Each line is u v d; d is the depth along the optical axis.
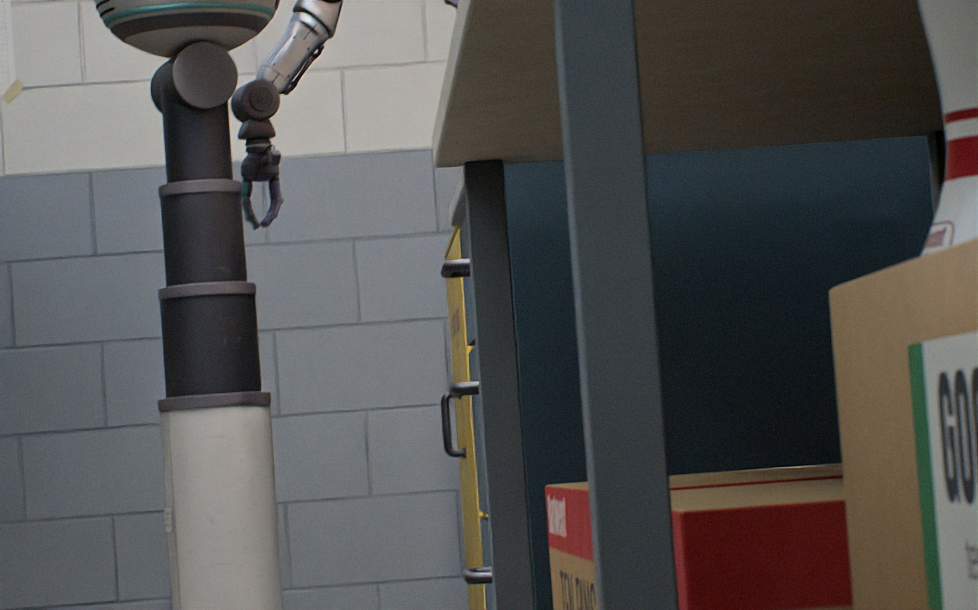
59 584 6.108
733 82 2.216
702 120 2.475
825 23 1.921
